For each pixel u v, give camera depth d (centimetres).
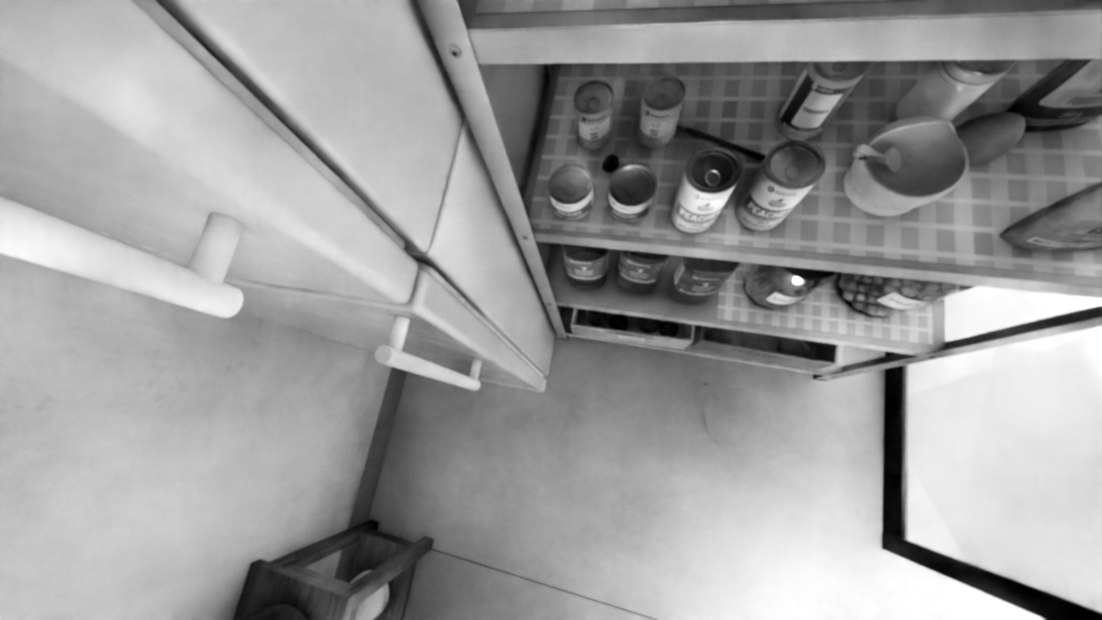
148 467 69.9
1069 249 49.4
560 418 139.5
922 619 107.7
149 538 71.9
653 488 128.4
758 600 115.8
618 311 99.0
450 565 135.0
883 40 26.5
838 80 50.0
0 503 52.9
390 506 143.9
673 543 123.5
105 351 61.3
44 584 58.6
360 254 29.8
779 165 49.1
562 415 139.7
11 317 51.2
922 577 109.8
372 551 129.4
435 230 41.3
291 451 102.6
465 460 142.6
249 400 87.9
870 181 51.4
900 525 107.3
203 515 81.5
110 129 15.7
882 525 114.3
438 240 41.9
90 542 63.3
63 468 58.6
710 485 125.4
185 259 38.0
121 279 18.5
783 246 56.9
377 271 32.2
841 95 52.3
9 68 13.1
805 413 125.0
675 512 125.5
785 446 123.9
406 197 34.6
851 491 117.7
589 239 63.7
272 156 21.4
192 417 76.1
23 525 55.4
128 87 15.0
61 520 59.3
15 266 50.8
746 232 58.4
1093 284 48.6
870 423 120.9
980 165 54.3
